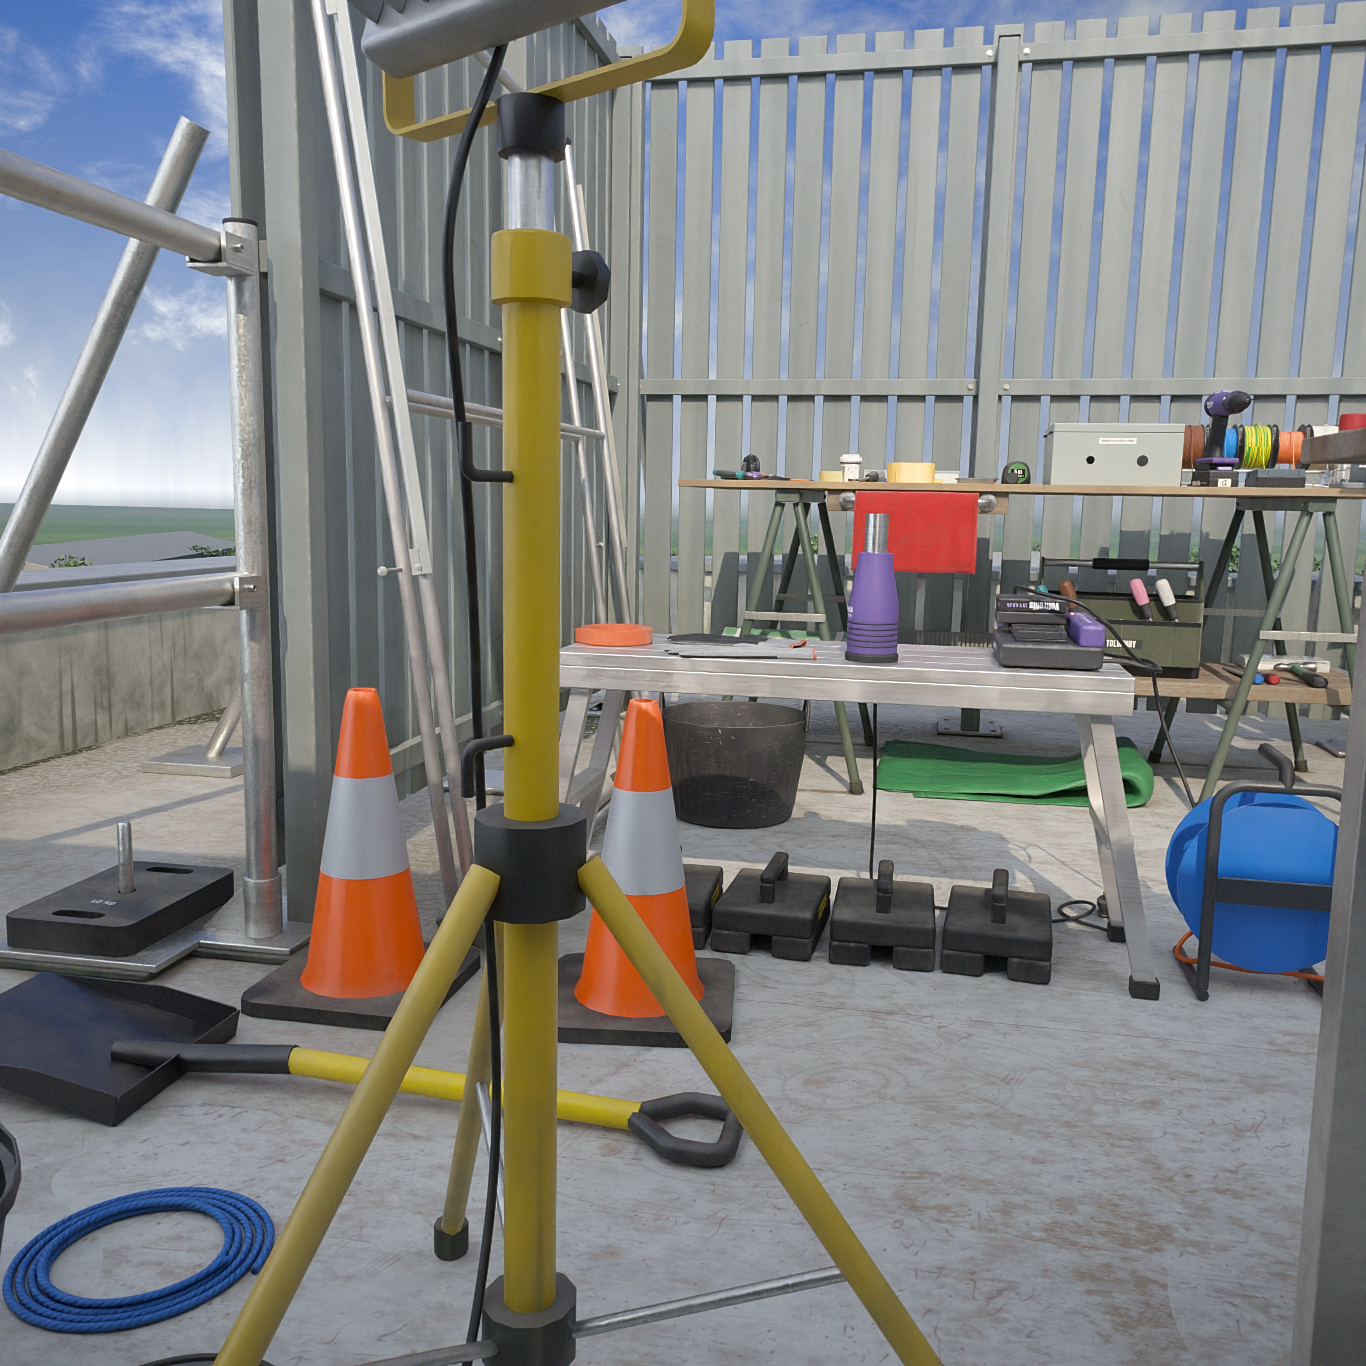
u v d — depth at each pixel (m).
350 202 1.914
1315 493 2.809
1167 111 3.694
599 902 0.756
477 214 2.862
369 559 2.398
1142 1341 1.115
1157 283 3.764
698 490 4.134
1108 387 3.804
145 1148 1.404
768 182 3.950
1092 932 2.171
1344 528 3.755
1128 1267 1.221
